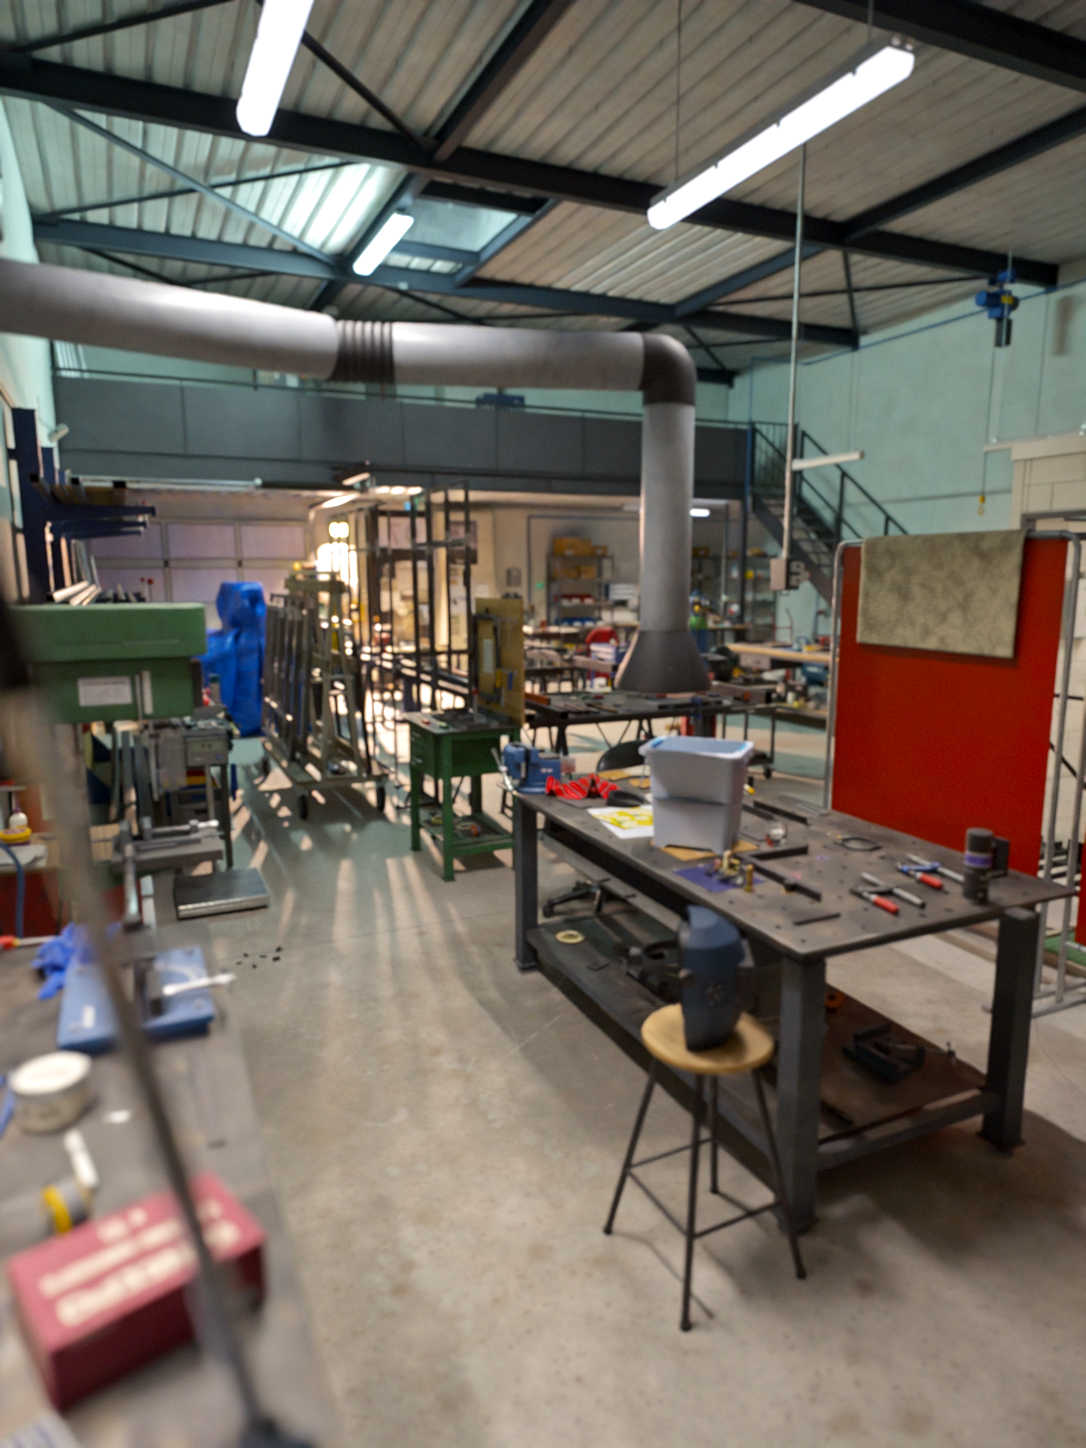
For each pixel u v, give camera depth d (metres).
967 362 11.449
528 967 4.091
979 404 11.336
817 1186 2.658
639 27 5.801
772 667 10.665
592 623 14.987
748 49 6.021
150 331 2.161
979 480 11.414
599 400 14.871
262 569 13.037
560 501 14.214
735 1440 1.886
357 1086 3.177
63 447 10.110
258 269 9.680
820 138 7.259
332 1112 3.025
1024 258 10.065
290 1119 2.988
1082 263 10.040
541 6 5.497
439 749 5.325
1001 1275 2.325
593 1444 1.878
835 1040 3.077
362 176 8.025
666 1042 2.246
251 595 9.592
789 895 2.602
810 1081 2.382
